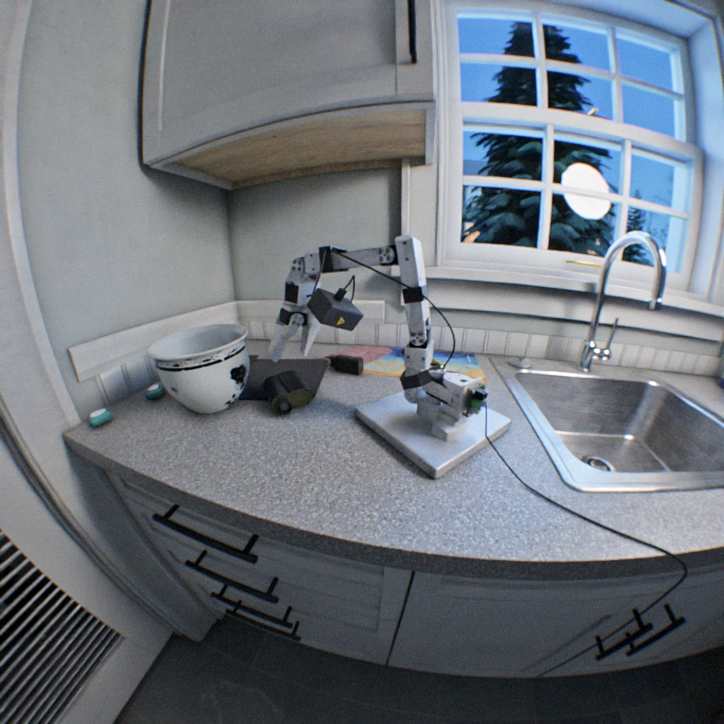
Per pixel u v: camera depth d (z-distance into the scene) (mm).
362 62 286
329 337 818
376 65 285
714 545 142
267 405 461
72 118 254
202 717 416
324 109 334
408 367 363
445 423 348
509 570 198
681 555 152
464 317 708
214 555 440
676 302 488
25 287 261
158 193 489
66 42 171
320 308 340
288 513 250
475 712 455
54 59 172
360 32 263
